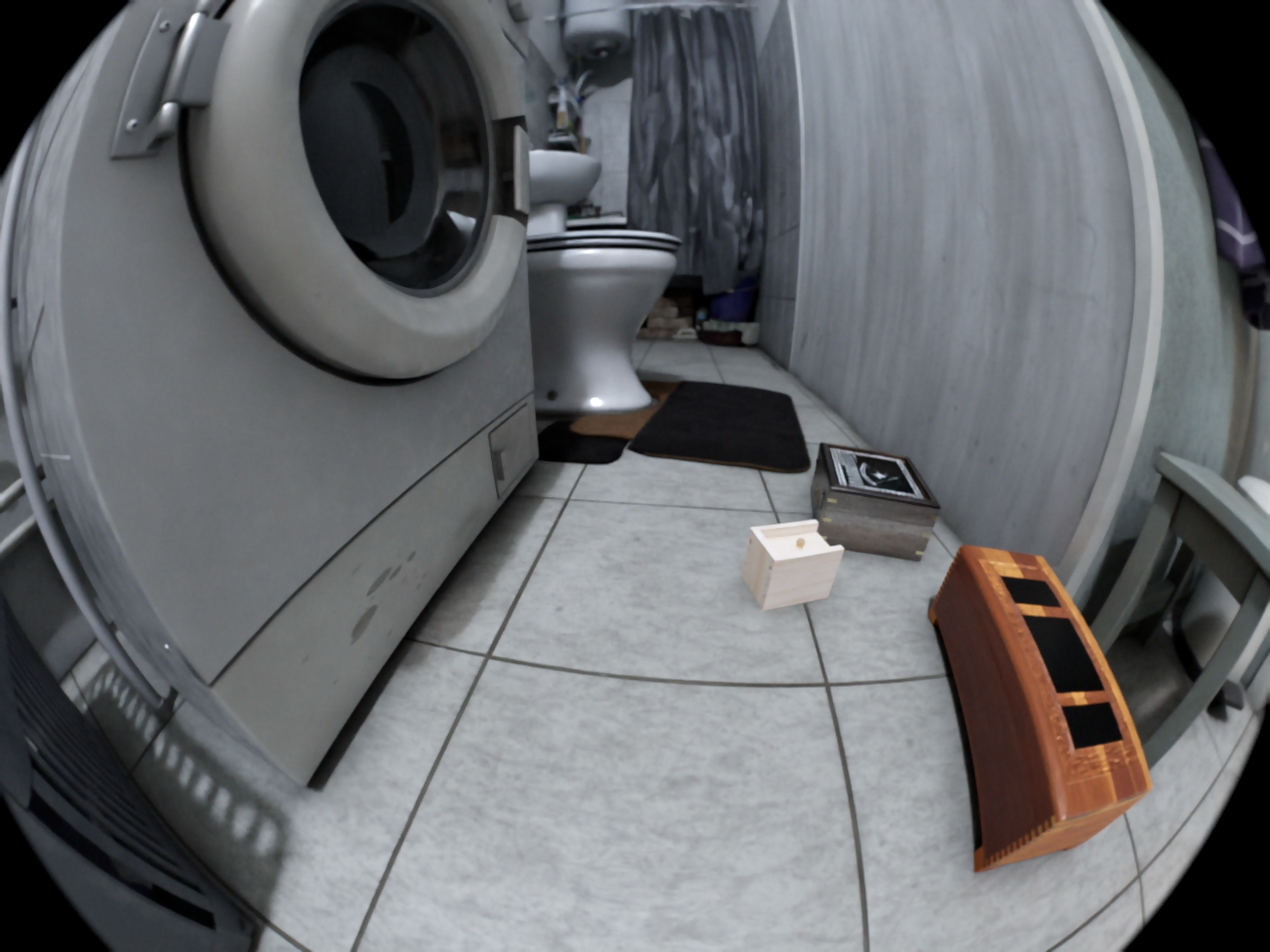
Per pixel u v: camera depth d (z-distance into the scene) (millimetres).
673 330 2318
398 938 121
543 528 544
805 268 1275
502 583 442
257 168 108
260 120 93
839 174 854
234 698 152
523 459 634
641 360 1687
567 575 456
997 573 276
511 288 431
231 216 114
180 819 125
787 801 218
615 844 201
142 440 105
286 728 188
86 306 59
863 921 125
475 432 467
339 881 145
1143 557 167
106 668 208
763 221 1905
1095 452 230
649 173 1829
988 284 387
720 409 989
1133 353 159
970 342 453
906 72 390
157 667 208
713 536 521
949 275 480
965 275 437
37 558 145
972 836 148
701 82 1514
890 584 415
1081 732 117
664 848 197
